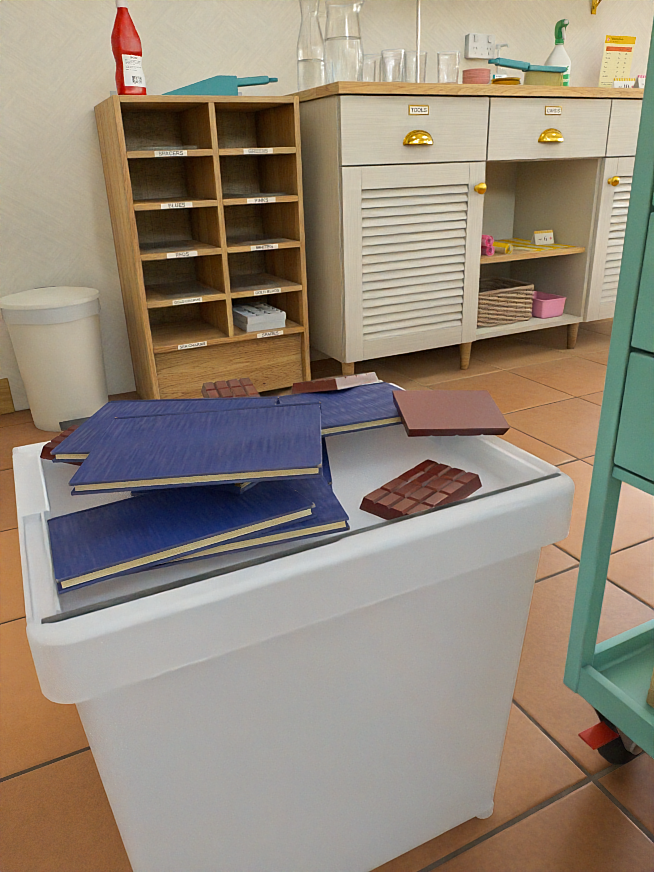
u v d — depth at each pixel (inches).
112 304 80.98
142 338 73.63
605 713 27.91
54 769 31.68
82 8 69.48
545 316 93.96
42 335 68.40
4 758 32.37
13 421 76.75
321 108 71.53
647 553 47.12
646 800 29.10
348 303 76.14
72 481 19.20
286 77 81.11
